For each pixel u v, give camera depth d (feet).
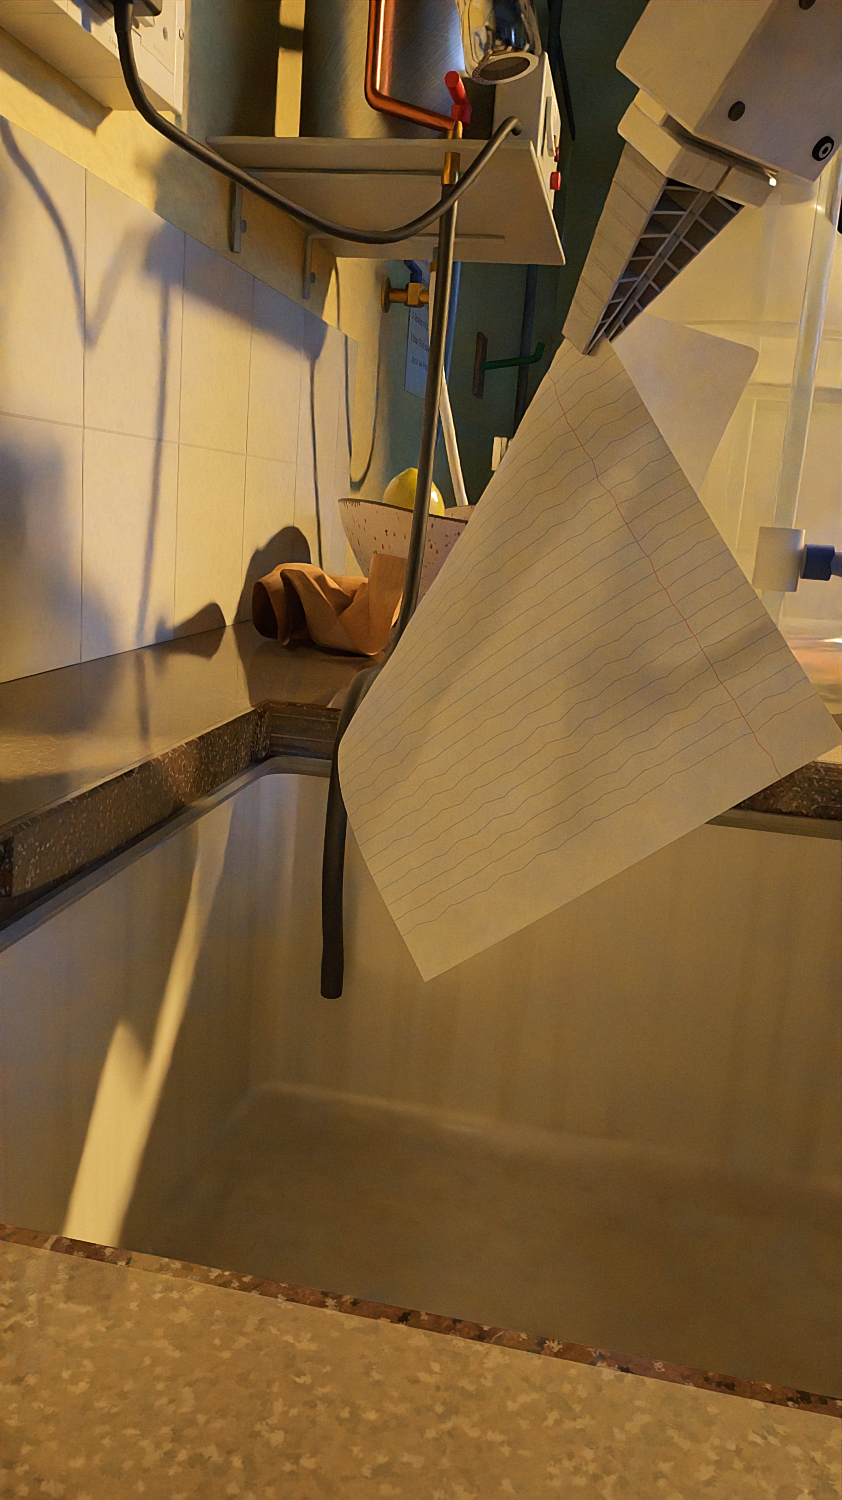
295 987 2.207
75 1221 1.493
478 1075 2.163
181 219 2.684
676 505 1.498
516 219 3.258
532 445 1.557
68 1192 1.463
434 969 1.632
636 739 1.521
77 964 1.421
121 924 1.540
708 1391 0.507
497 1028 2.137
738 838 1.979
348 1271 1.786
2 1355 0.497
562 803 1.549
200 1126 1.951
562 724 1.543
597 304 1.461
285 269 3.454
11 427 2.023
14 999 1.274
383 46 2.742
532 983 2.106
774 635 1.486
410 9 2.722
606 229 1.411
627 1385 0.507
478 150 2.657
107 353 2.344
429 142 2.656
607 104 11.778
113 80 2.115
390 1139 2.154
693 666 1.504
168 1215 1.820
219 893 1.923
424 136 2.789
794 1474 0.466
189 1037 1.851
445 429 3.931
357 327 4.348
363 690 2.087
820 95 1.276
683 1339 1.692
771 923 1.995
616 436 1.509
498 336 8.168
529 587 1.549
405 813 1.646
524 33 1.088
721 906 2.007
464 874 1.608
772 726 1.493
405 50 2.741
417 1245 1.860
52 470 2.179
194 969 1.841
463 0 1.099
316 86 2.857
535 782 1.559
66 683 2.136
